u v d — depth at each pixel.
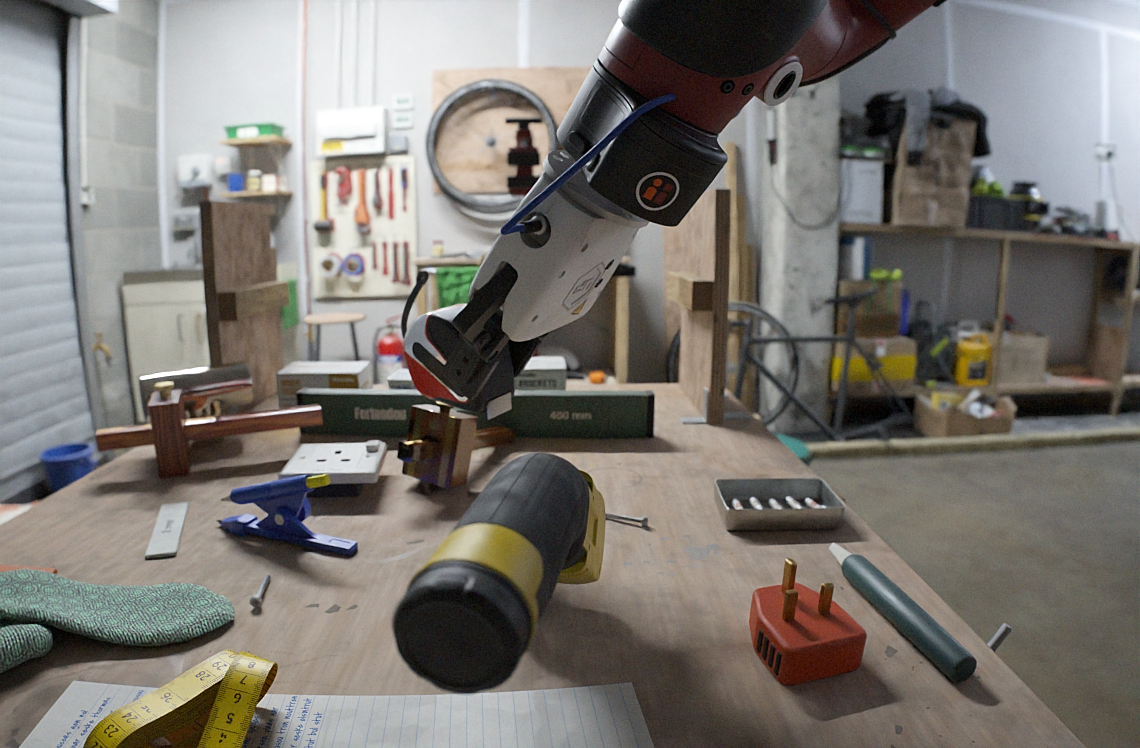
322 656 0.330
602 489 0.576
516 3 3.187
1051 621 1.499
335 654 0.333
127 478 0.573
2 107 2.091
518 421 0.717
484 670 0.174
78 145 2.515
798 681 0.302
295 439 0.710
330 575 0.419
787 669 0.301
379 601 0.390
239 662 0.276
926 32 3.182
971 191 3.134
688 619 0.371
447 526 0.501
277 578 0.411
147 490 0.547
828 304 3.050
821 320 3.161
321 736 0.268
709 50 0.302
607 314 3.502
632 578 0.422
